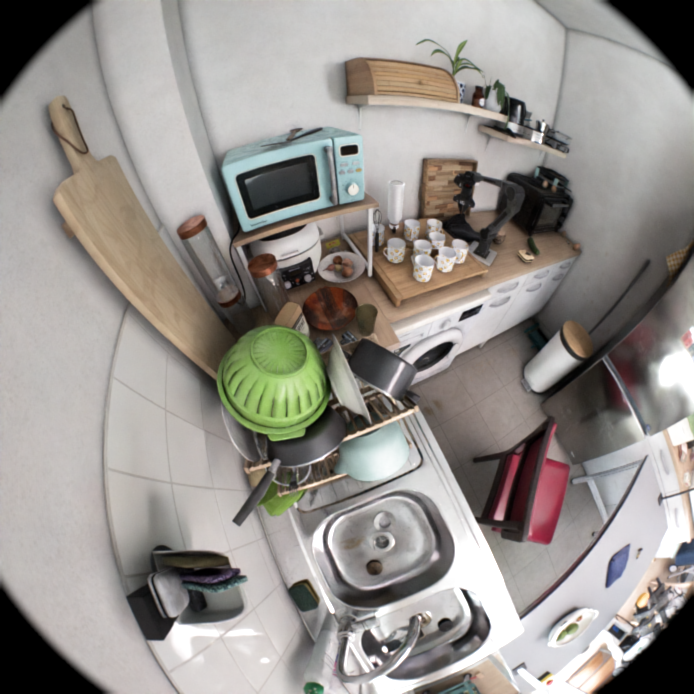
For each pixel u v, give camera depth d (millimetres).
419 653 334
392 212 1041
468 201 1070
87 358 221
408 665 284
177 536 250
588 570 341
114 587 83
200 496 377
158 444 328
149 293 386
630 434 672
